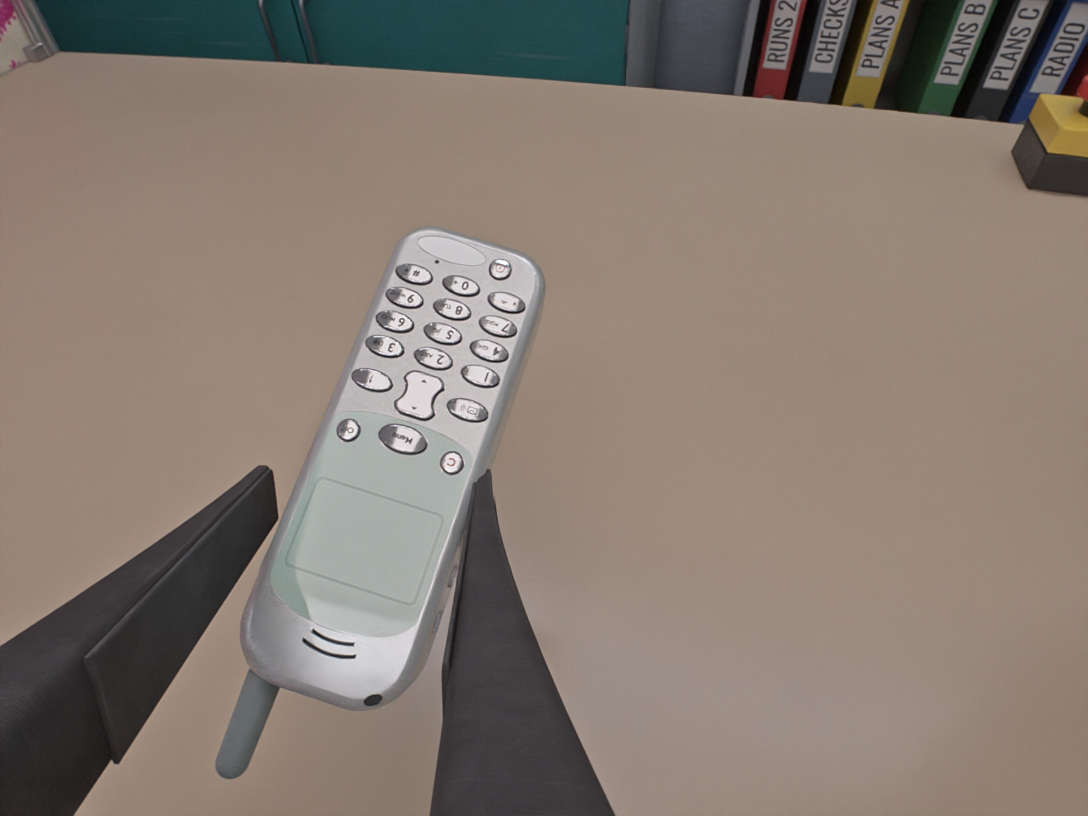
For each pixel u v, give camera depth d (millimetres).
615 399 374
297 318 432
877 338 402
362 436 168
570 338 410
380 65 1172
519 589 296
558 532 316
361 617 156
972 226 483
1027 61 1130
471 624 106
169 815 237
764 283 442
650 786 240
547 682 94
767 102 639
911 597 287
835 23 1128
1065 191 511
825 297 430
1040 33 1095
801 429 354
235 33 1194
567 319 423
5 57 778
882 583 292
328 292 451
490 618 108
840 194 518
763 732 251
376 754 250
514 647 101
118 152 614
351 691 151
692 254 467
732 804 235
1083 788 233
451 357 176
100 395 389
